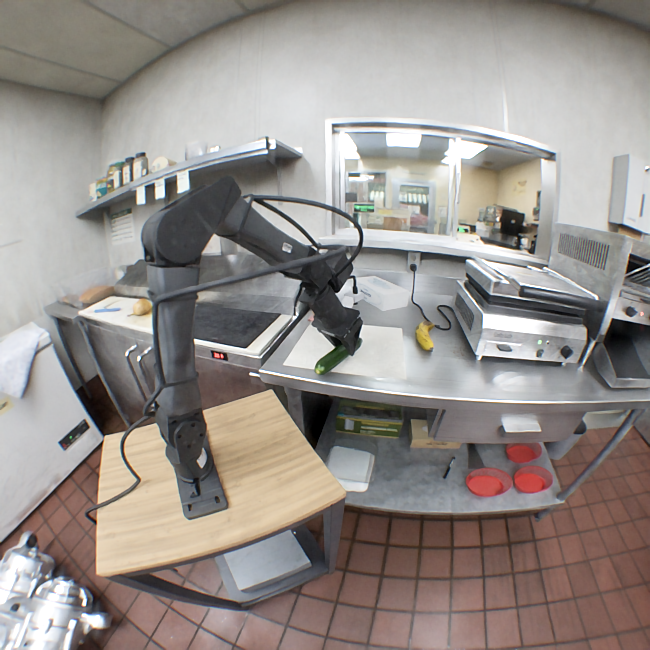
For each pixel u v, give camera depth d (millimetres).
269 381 594
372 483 938
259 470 366
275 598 571
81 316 907
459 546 729
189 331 273
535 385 481
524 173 3256
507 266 689
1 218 641
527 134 689
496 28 466
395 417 1157
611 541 414
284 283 907
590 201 689
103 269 1629
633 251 324
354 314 555
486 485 829
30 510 495
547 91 540
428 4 497
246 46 784
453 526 835
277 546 648
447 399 486
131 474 307
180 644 313
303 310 925
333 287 538
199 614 443
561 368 525
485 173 4542
